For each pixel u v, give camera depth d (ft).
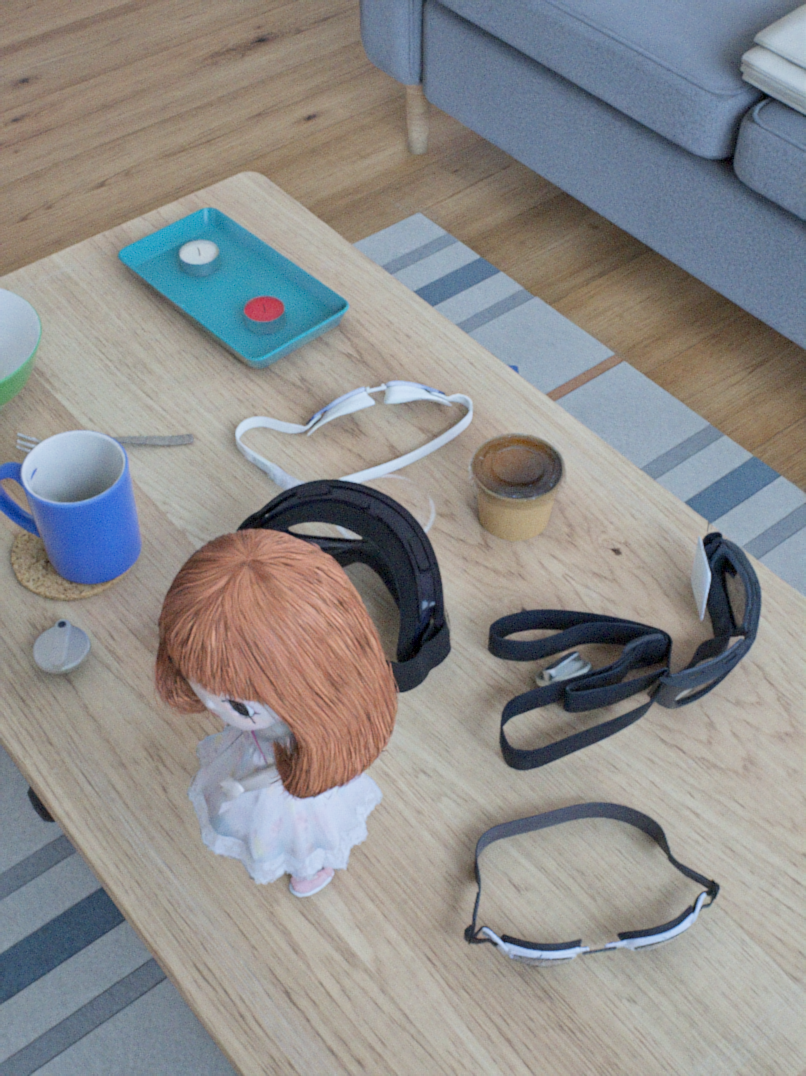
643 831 3.070
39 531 3.433
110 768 3.183
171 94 7.693
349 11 8.308
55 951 4.322
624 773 3.170
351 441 3.895
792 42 4.928
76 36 8.121
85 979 4.261
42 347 4.168
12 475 3.401
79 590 3.511
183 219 4.479
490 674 3.357
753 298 5.570
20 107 7.609
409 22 6.489
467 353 4.143
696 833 3.066
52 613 3.487
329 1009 2.803
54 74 7.839
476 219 6.906
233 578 2.281
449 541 3.643
